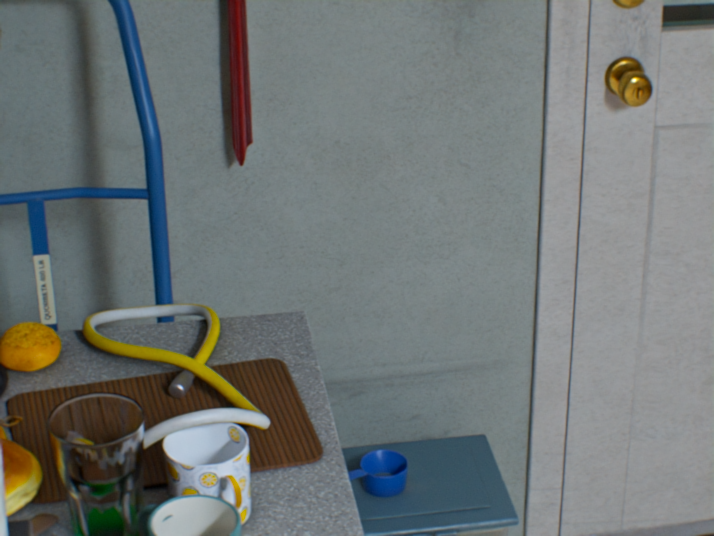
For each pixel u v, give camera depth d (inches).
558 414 110.96
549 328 107.64
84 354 74.07
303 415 69.32
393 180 101.64
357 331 106.22
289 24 95.87
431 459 107.05
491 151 101.77
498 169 102.43
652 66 100.89
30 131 96.34
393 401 109.15
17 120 95.89
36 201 89.02
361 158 100.60
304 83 97.74
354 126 99.54
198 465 60.68
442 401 109.77
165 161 98.63
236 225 101.36
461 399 109.93
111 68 95.36
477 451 107.99
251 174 99.93
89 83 95.57
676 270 108.23
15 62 94.22
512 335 108.23
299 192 101.00
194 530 58.96
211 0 94.43
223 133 98.40
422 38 97.59
